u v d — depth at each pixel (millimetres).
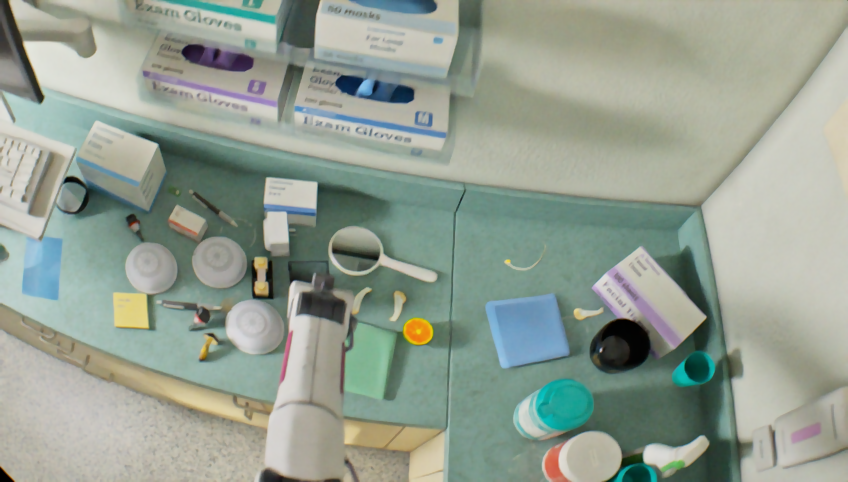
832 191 911
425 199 1286
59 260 934
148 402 1373
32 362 1275
